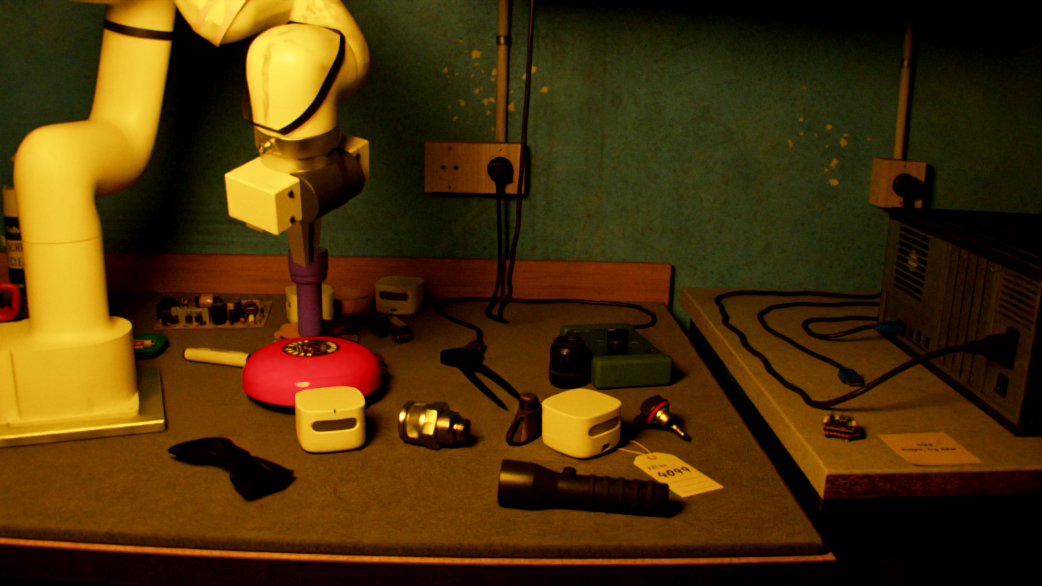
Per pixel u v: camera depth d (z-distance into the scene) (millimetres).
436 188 1377
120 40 908
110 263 1401
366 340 1202
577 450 855
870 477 804
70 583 742
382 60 1364
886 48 1388
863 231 1465
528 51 1019
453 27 1356
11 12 1315
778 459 1566
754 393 1039
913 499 865
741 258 1469
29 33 1325
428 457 857
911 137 1427
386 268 1423
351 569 693
